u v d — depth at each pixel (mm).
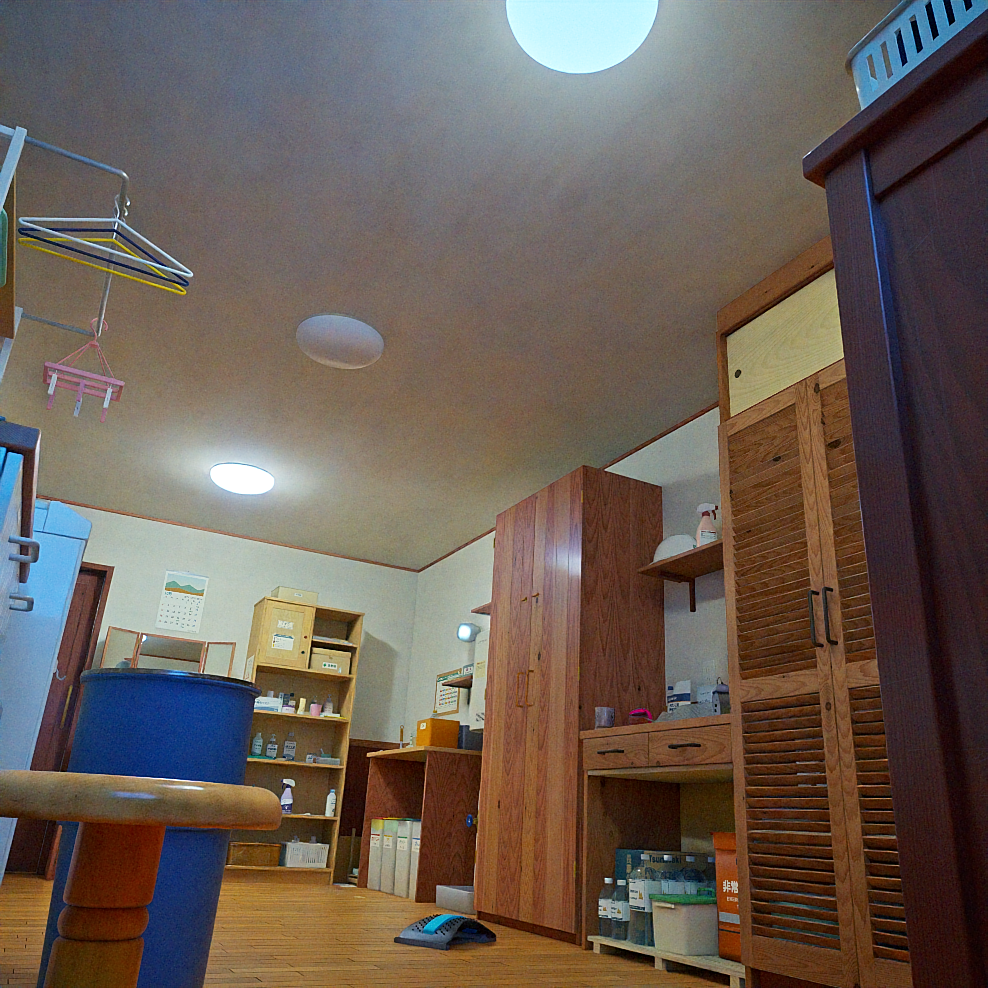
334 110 2515
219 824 771
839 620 2464
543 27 2121
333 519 5969
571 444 4601
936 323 596
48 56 2388
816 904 2336
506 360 3810
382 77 2394
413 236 3037
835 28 2175
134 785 739
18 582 1576
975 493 541
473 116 2509
